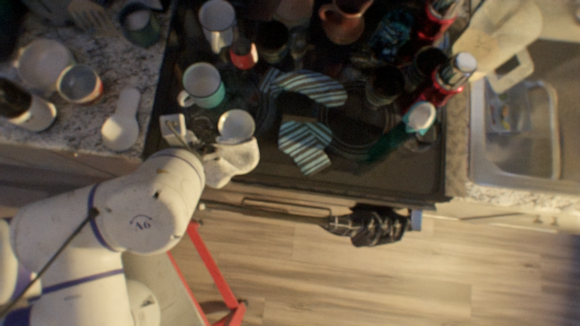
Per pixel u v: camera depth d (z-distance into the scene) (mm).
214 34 869
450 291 1696
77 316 430
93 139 879
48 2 831
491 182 877
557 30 976
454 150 893
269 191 966
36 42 874
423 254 1731
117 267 486
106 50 932
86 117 891
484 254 1738
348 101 917
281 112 906
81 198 462
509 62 1094
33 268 466
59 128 883
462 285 1703
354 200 934
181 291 943
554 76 1113
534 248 1749
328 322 1653
